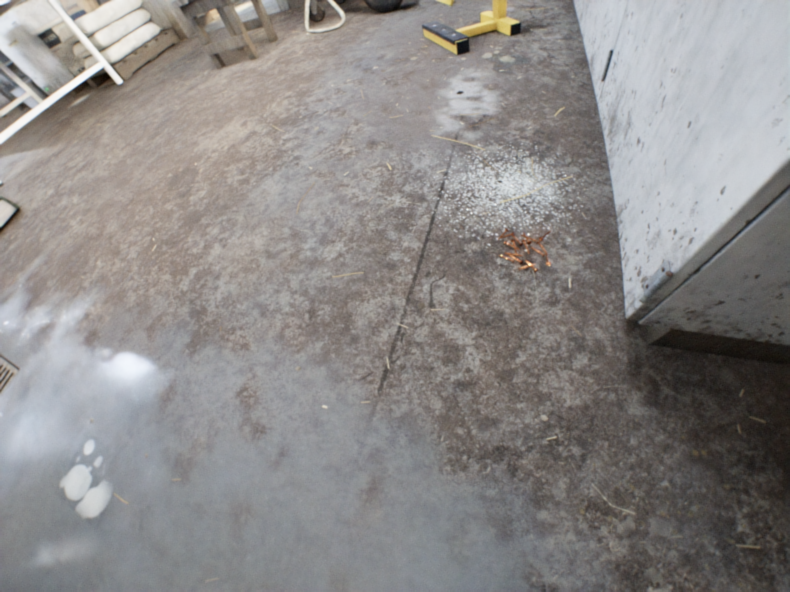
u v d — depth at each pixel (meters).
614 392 0.422
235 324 0.634
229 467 0.481
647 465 0.363
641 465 0.365
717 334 0.346
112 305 0.759
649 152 0.361
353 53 1.303
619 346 0.454
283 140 0.987
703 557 0.297
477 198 0.674
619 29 0.493
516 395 0.454
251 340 0.605
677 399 0.394
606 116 0.557
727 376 0.391
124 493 0.487
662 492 0.343
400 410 0.480
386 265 0.631
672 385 0.405
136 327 0.695
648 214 0.353
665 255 0.302
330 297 0.619
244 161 0.973
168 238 0.850
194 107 1.397
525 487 0.387
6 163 1.967
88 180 1.266
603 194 0.611
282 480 0.456
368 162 0.820
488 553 0.354
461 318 0.539
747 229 0.209
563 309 0.506
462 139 0.794
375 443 0.461
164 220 0.906
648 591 0.294
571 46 0.978
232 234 0.788
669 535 0.318
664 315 0.346
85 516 0.476
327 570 0.378
